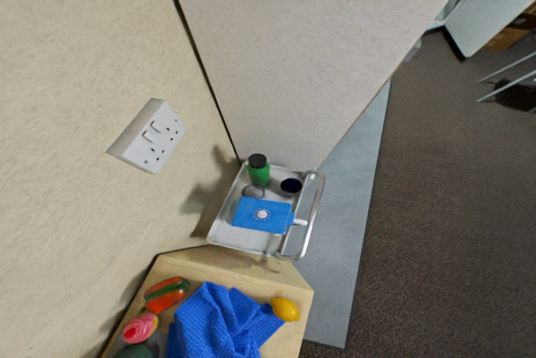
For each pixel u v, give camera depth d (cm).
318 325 112.1
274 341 40.5
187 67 34.7
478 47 191.2
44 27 16.4
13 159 17.5
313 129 49.6
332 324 112.5
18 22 15.0
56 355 29.8
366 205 141.9
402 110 179.8
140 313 35.9
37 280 23.2
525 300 120.7
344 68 31.0
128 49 23.7
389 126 171.8
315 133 51.2
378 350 108.4
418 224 137.6
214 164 62.7
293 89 37.7
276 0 24.0
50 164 20.3
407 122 174.3
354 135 166.7
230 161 77.5
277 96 40.6
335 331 111.2
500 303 119.6
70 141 21.3
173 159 40.5
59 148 20.5
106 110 23.8
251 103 44.7
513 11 162.9
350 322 112.9
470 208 143.7
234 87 40.8
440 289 121.6
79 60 19.5
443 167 156.9
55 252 24.0
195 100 40.5
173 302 38.0
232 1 25.2
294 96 39.5
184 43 32.0
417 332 112.3
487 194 148.6
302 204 140.7
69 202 23.5
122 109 25.7
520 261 129.9
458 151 163.6
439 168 156.4
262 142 63.1
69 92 19.6
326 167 153.4
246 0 24.7
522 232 137.8
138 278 44.0
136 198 34.2
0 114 15.8
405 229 135.9
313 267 124.2
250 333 39.5
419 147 163.9
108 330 40.1
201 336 37.8
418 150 162.7
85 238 27.3
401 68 203.0
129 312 41.7
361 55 28.4
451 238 134.4
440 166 157.2
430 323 114.3
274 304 40.5
